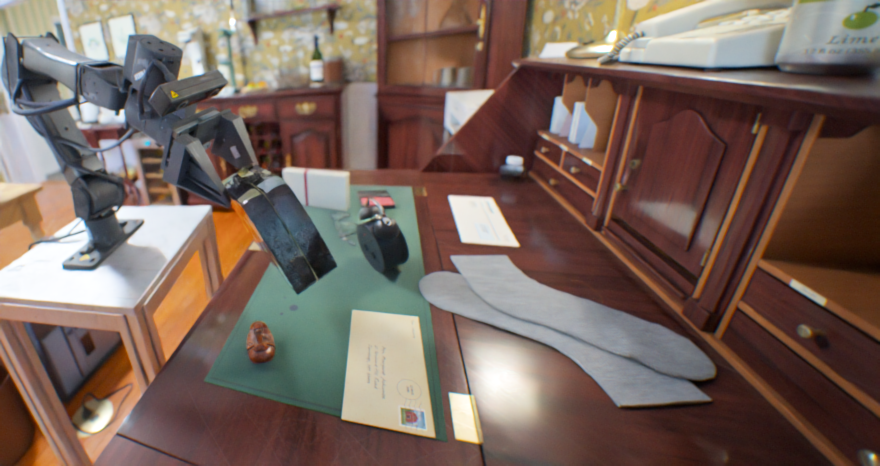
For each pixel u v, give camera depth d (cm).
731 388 29.9
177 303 167.6
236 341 44.6
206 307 51.8
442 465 28.1
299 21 237.5
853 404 22.6
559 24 117.8
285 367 39.9
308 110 210.8
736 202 32.9
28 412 107.2
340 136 212.0
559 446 28.0
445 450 29.2
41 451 102.3
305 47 242.6
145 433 33.7
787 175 28.2
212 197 43.2
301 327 45.8
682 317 38.5
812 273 27.5
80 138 62.4
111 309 49.2
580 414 30.2
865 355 22.1
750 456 24.7
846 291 25.1
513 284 47.9
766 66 33.3
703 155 36.6
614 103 60.0
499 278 49.6
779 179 28.8
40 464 98.5
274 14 225.5
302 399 35.7
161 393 38.2
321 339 43.4
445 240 61.9
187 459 31.0
